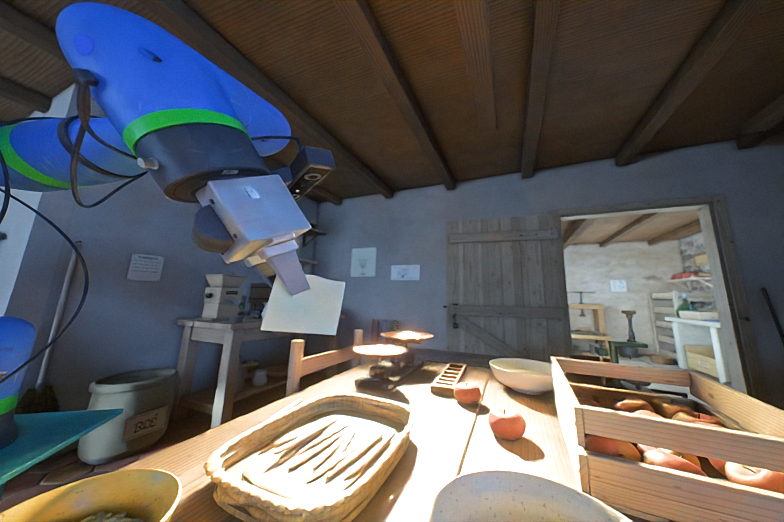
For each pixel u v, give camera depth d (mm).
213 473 333
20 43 1256
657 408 543
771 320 1641
